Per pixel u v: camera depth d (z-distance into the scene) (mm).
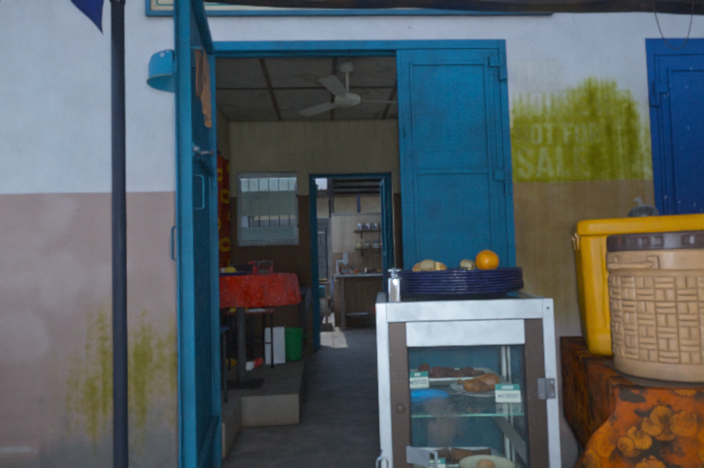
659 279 1295
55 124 2543
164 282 2532
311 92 5421
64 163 2536
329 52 2673
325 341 7265
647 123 2710
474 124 2654
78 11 2578
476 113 2658
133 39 2586
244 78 4959
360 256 9000
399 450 1343
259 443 3159
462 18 2684
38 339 2486
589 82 2704
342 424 3483
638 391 1235
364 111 6157
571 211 2663
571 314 2635
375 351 6318
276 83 5122
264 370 4361
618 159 2691
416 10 2649
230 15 2602
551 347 1339
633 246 1344
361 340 7255
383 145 6485
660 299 1295
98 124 2555
